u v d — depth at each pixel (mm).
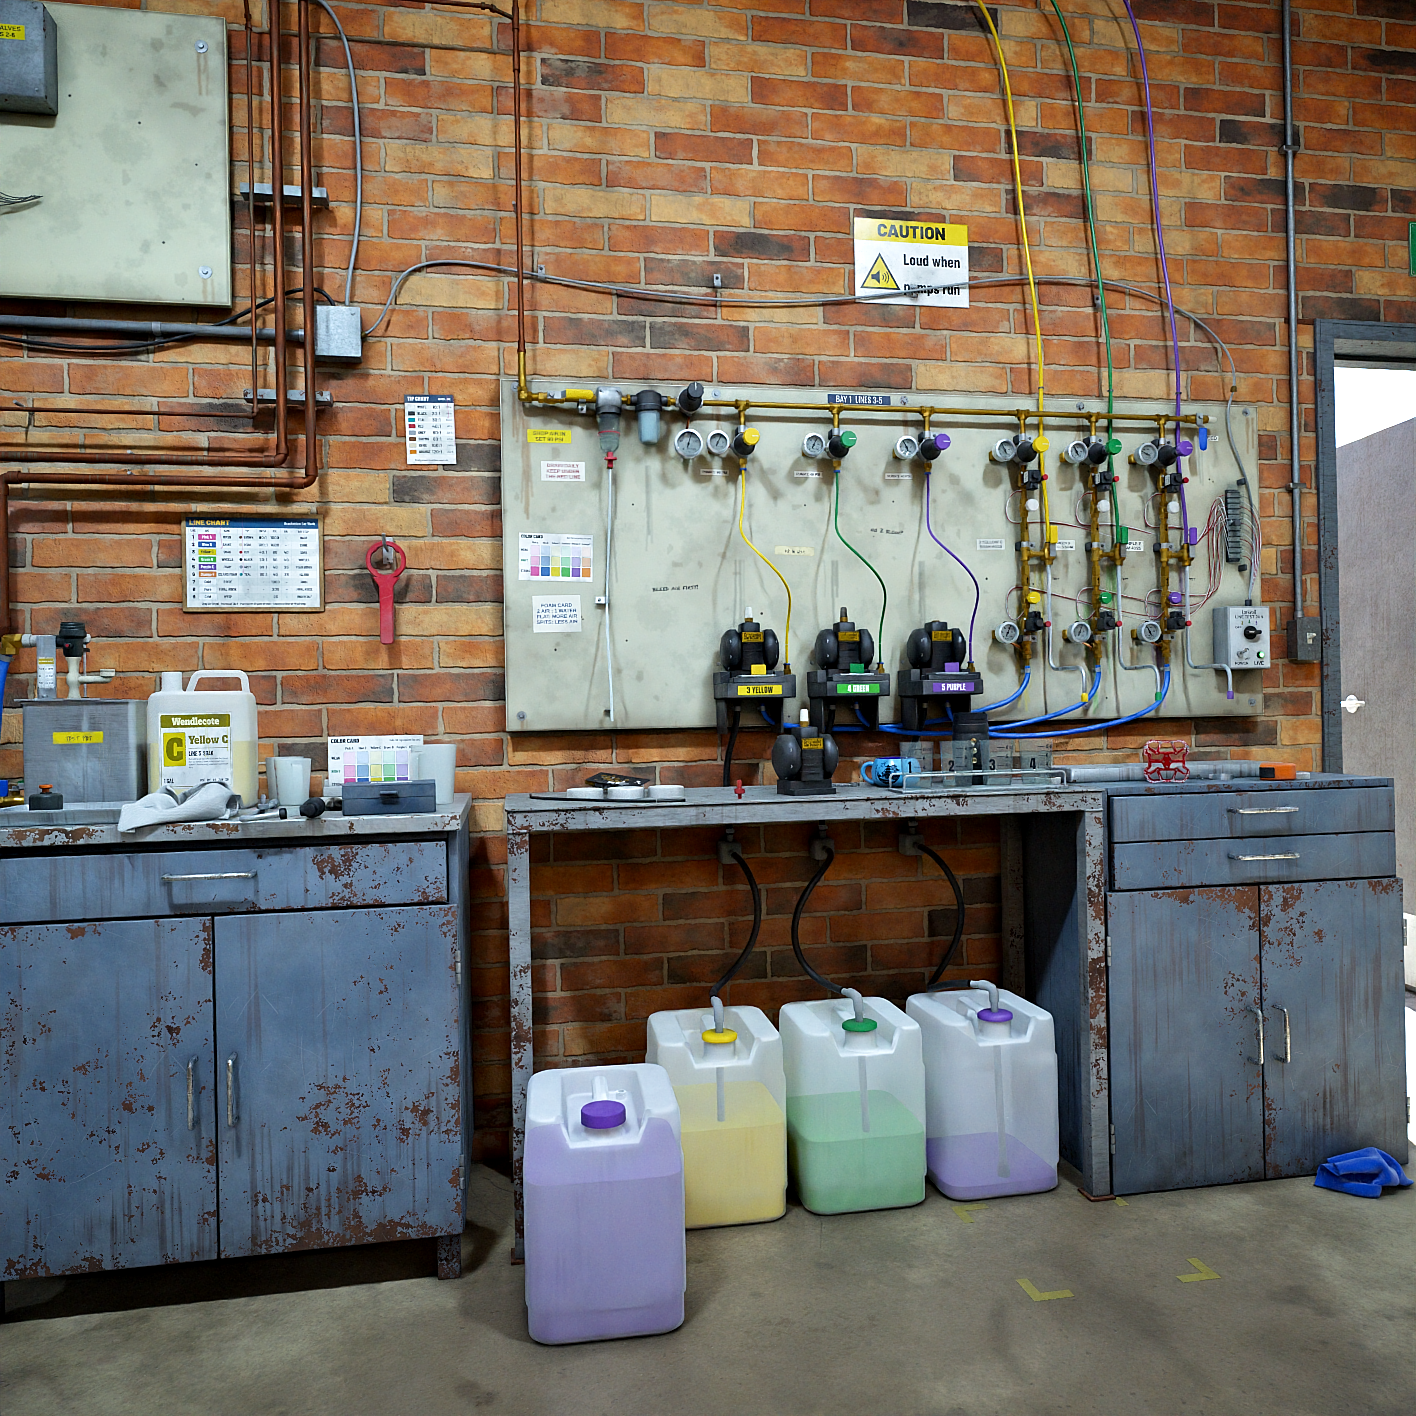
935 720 2612
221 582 2375
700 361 2577
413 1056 1927
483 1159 2474
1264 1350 1703
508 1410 1591
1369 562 3918
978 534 2652
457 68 2479
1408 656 3723
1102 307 2711
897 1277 1942
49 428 2320
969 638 2588
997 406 2663
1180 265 2806
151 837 1841
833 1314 1827
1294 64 2870
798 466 2571
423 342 2462
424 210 2464
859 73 2653
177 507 2365
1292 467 2849
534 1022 2497
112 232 2303
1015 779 2560
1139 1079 2250
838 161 2641
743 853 2588
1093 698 2704
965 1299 1866
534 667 2457
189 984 1861
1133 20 2722
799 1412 1574
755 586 2550
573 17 2528
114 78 2306
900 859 2658
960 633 2539
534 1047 2496
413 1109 1927
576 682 2474
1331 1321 1779
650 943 2546
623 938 2535
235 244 2390
